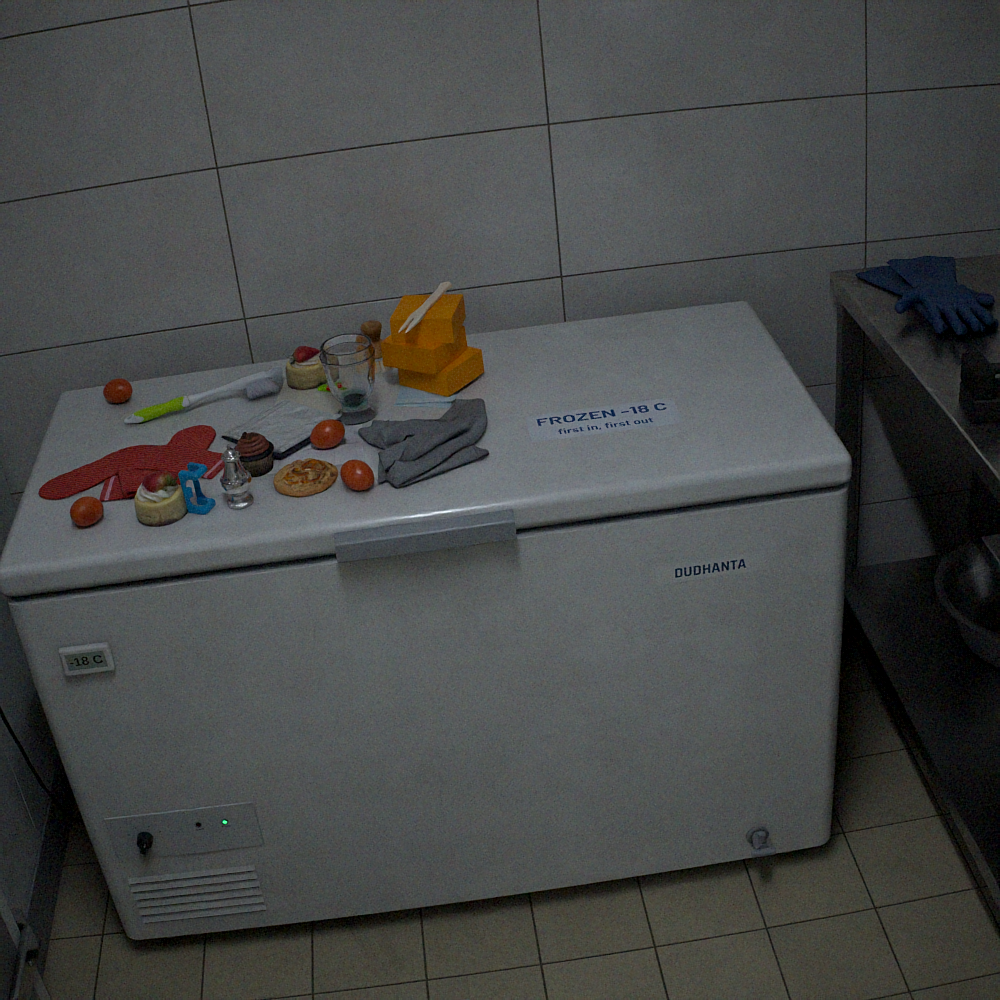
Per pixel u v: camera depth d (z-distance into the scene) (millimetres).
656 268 2691
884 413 2903
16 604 2076
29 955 2133
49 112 2413
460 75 2464
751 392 2293
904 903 2435
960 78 2550
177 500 2104
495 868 2444
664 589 2180
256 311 2650
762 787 2414
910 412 2908
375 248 2613
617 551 2135
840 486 2137
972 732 2511
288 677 2191
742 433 2179
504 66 2464
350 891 2439
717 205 2637
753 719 2333
